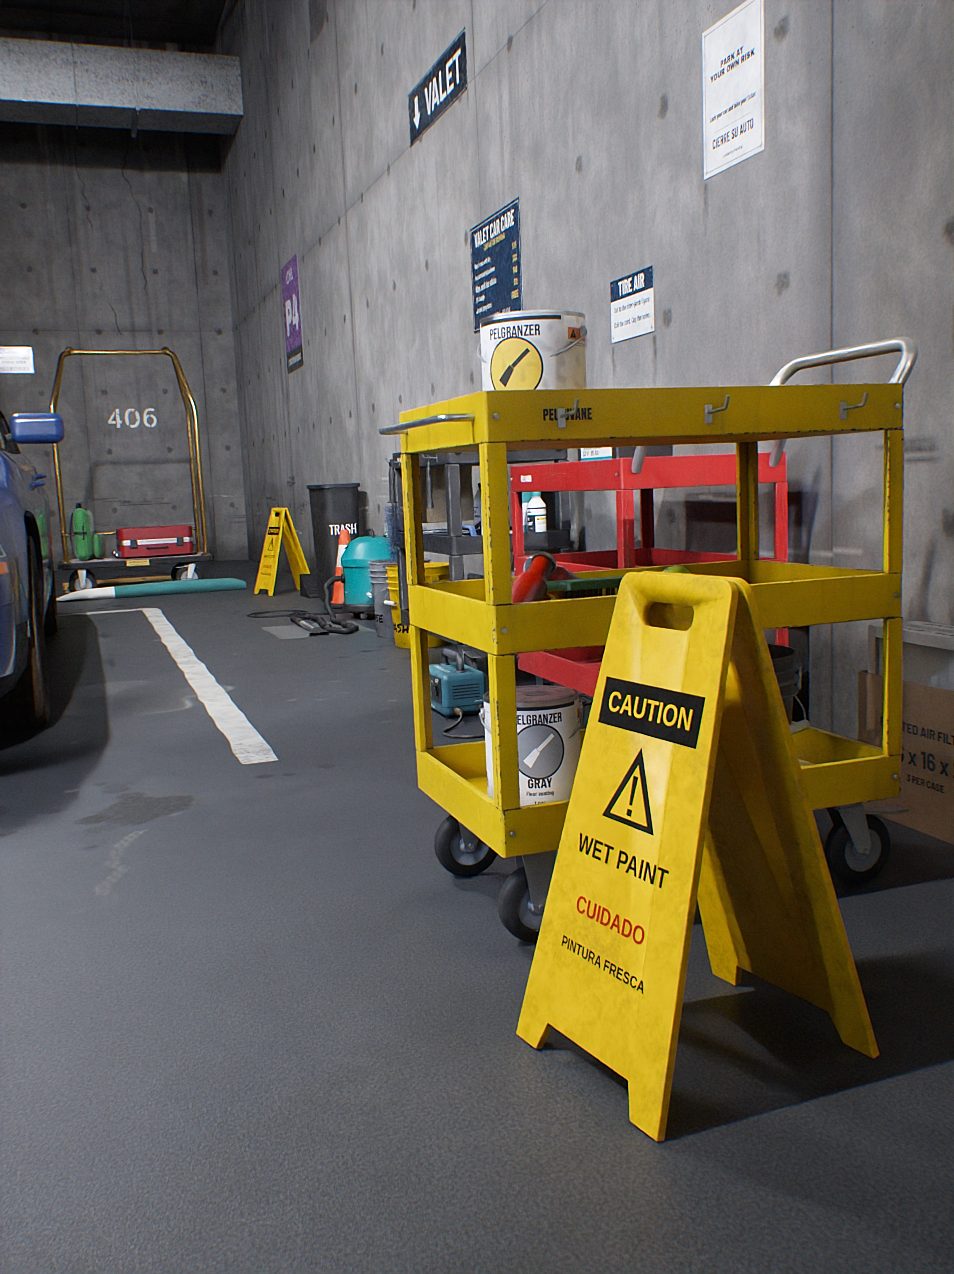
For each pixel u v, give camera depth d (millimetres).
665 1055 1277
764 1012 1565
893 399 1878
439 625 1949
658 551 3512
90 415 11875
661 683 1384
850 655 2820
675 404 1750
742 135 3067
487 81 4761
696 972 1699
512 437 1669
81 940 1927
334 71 7158
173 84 10206
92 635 6205
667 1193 1183
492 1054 1482
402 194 6023
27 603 3353
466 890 2080
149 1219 1179
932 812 2264
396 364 6403
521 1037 1516
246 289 11135
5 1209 1207
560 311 1754
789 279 2926
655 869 1339
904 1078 1384
